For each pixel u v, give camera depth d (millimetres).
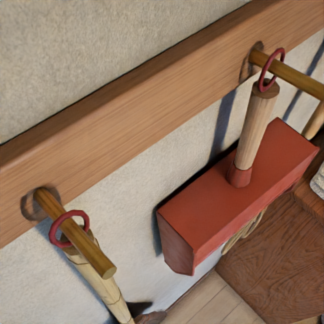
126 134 210
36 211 202
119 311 399
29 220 204
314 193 738
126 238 396
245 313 1462
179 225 369
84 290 428
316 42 365
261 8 220
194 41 203
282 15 239
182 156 335
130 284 587
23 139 166
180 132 293
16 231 203
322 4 272
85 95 181
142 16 169
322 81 500
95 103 178
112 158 219
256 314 1463
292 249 908
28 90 153
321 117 430
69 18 142
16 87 148
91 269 225
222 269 1442
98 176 223
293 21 258
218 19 214
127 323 512
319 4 268
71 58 157
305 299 1032
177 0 177
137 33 174
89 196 263
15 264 259
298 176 451
